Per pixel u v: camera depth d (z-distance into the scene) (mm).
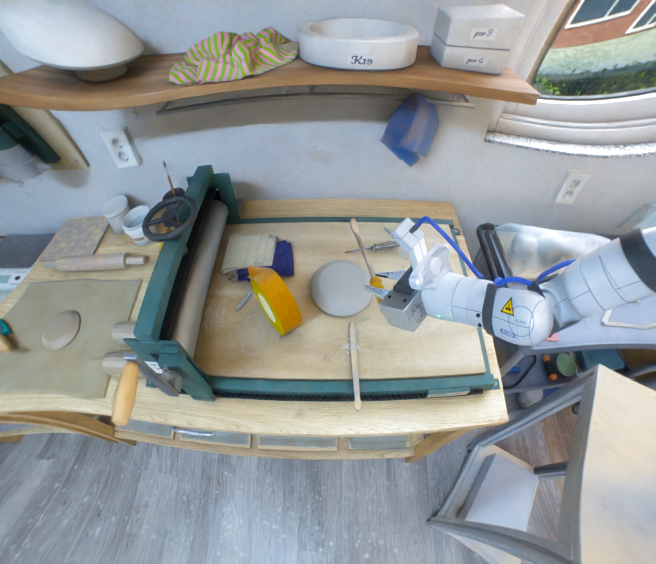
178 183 992
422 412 672
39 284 869
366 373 678
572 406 1462
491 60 520
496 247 998
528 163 907
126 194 1005
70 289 855
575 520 482
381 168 971
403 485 1308
